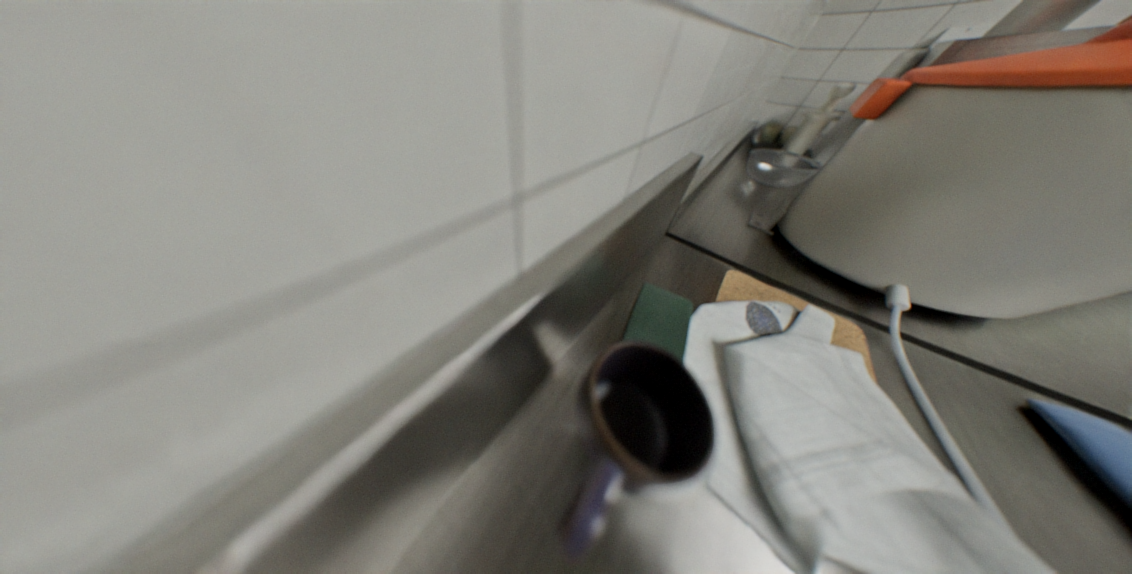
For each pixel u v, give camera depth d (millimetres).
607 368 218
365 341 91
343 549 108
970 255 328
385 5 55
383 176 69
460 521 178
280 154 54
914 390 289
